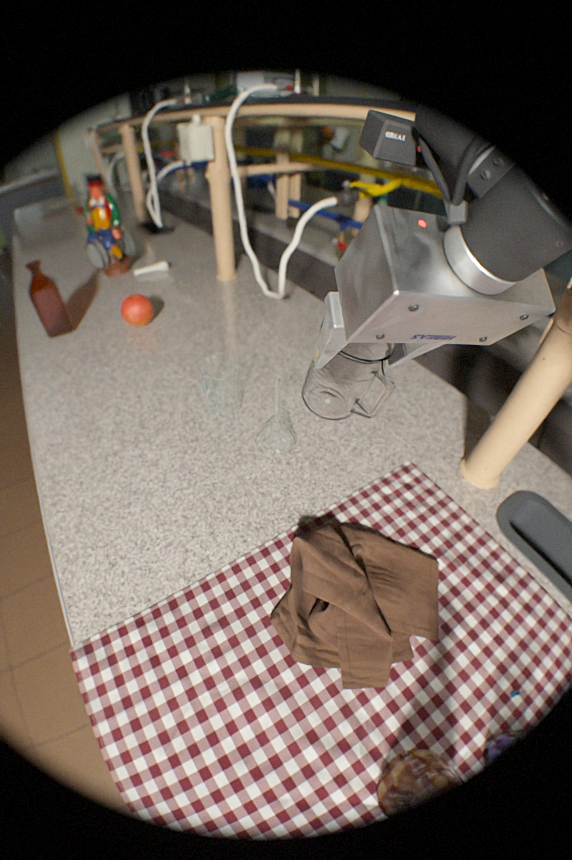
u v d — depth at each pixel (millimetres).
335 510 502
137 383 709
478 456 508
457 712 329
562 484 526
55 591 1270
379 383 700
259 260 1422
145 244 1321
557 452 702
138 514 503
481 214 158
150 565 451
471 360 897
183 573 444
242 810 277
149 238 1375
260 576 439
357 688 350
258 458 571
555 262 1576
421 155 189
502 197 142
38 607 1226
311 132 5087
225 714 338
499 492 519
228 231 945
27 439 1814
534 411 405
